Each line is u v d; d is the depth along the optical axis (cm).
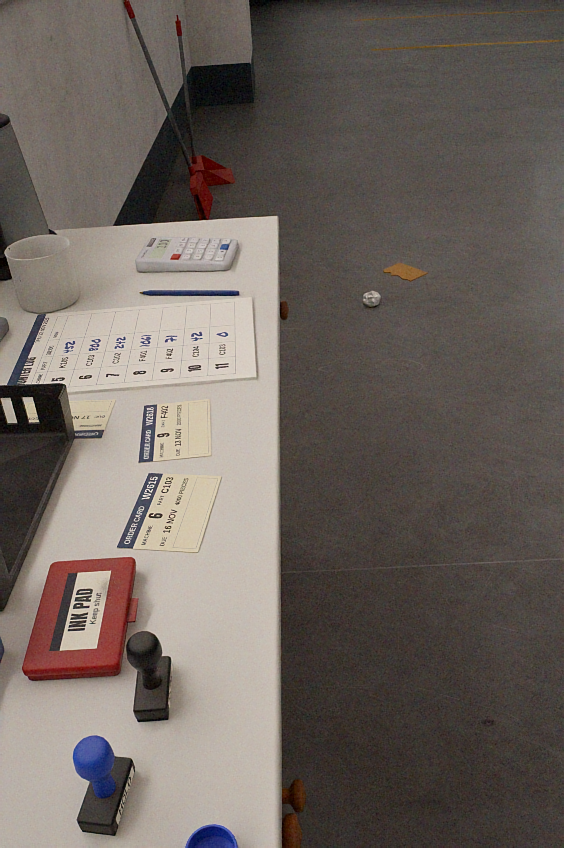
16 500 73.7
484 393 220.7
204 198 350.3
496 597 158.9
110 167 273.9
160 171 377.9
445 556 169.4
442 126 455.6
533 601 157.4
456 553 169.9
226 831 45.6
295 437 208.8
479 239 312.3
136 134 322.9
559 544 170.1
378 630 153.9
